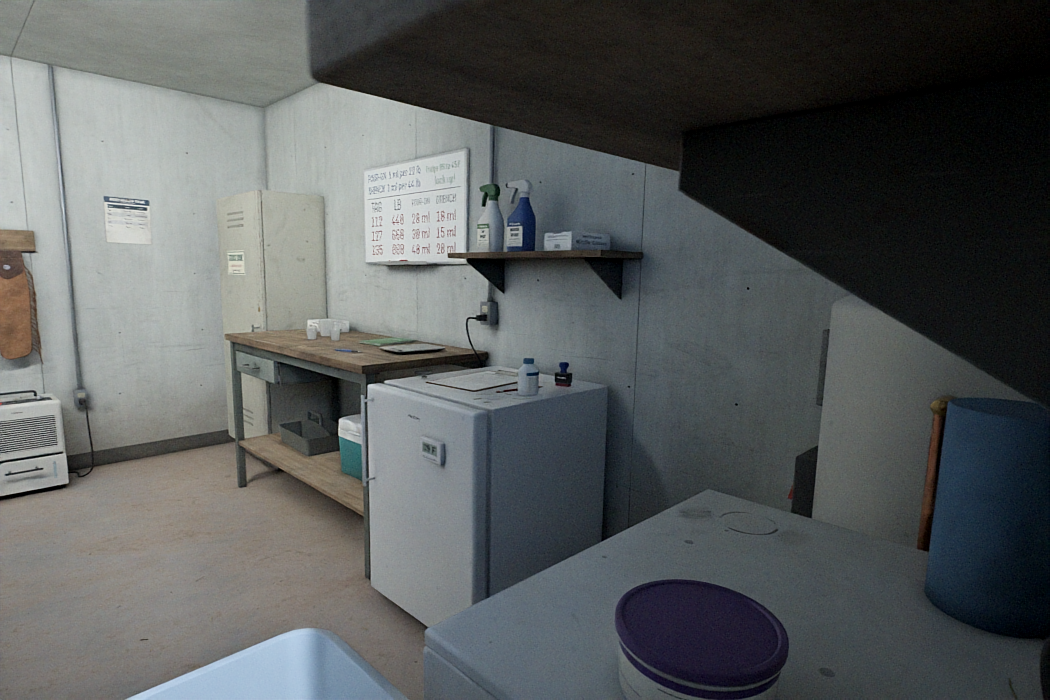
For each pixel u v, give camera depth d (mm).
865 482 982
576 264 2071
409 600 1878
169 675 1643
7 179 2948
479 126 2358
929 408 890
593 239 1878
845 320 1028
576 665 559
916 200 106
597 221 1991
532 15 77
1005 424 595
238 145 3678
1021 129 95
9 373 3040
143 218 3369
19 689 1580
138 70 3072
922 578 732
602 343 2022
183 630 1848
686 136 137
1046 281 95
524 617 636
